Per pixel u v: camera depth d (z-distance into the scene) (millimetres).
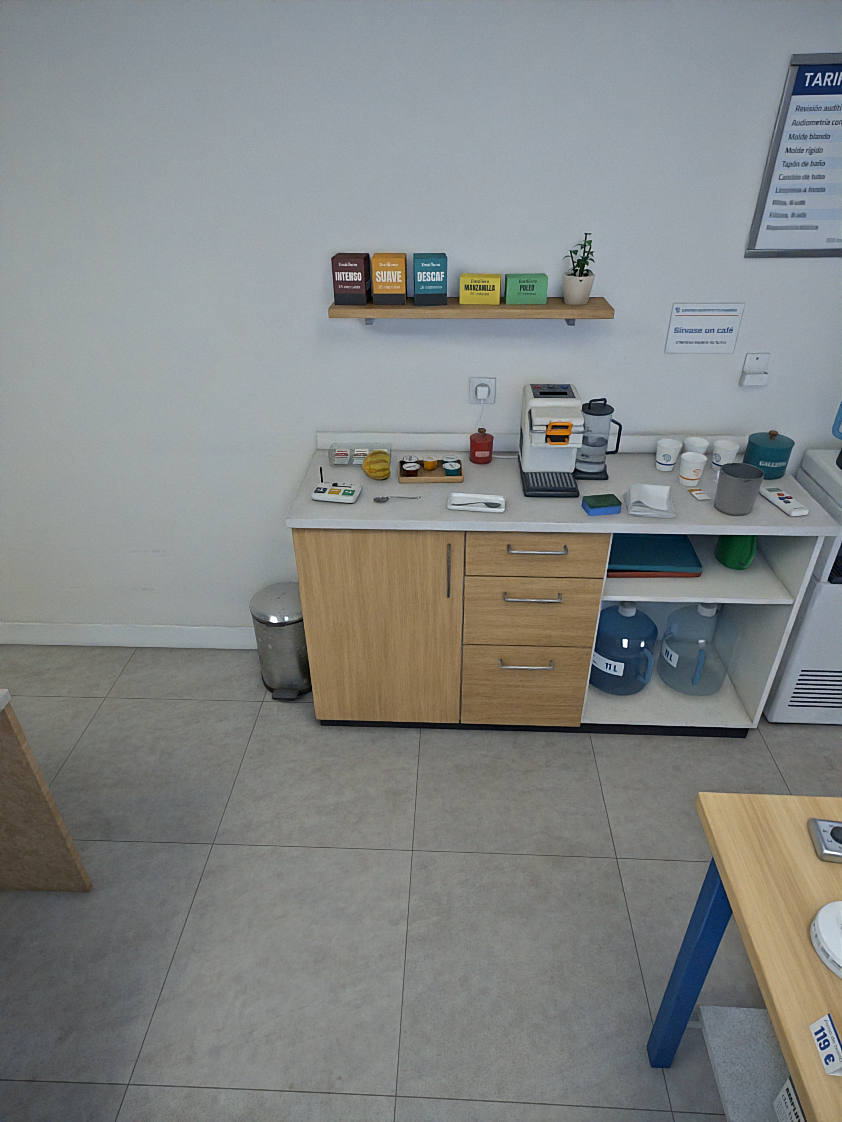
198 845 2036
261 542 2534
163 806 2154
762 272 1967
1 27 1743
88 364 2199
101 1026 1632
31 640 2827
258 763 2297
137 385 2229
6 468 2415
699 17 1671
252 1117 1480
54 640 2821
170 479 2409
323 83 1772
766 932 968
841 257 1938
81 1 1708
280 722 2455
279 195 1914
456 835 2057
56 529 2543
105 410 2281
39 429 2329
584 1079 1534
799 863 1058
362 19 1700
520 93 1765
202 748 2355
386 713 2310
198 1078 1541
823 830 1082
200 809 2143
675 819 2102
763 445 2027
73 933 1819
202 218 1955
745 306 2018
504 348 2113
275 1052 1582
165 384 2223
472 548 1942
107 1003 1674
